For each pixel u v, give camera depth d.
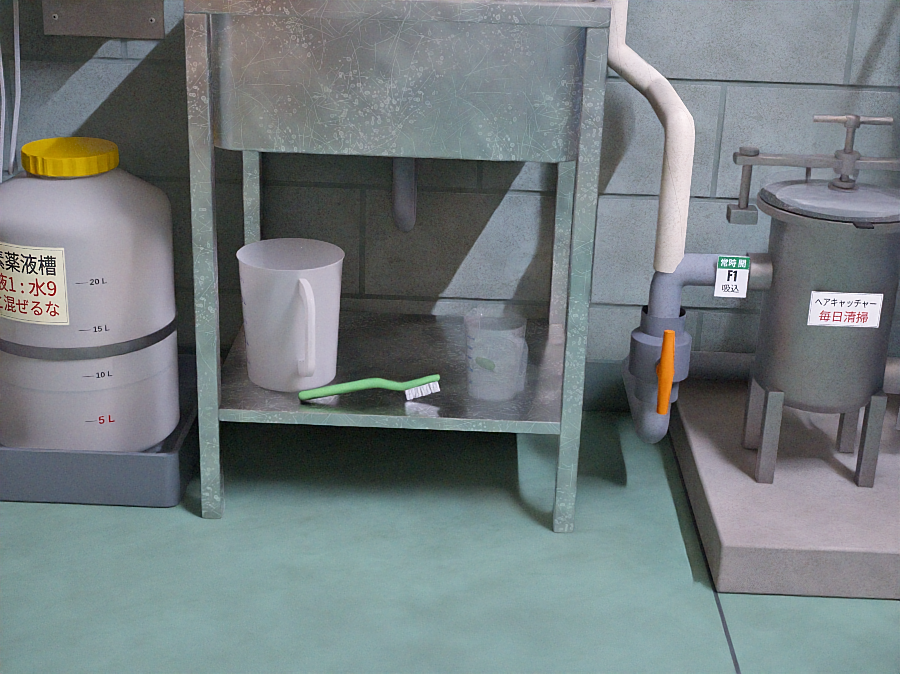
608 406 2.500
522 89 1.866
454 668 1.742
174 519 2.079
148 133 2.349
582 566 1.988
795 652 1.800
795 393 2.013
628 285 2.424
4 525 2.045
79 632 1.790
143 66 2.309
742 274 2.004
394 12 1.804
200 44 1.830
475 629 1.826
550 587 1.931
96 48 2.300
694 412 2.315
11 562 1.947
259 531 2.053
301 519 2.091
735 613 1.884
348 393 2.092
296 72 1.865
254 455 2.291
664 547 2.047
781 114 2.310
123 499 2.103
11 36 2.297
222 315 2.463
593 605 1.891
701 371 2.388
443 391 2.111
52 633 1.786
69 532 2.032
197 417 2.228
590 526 2.100
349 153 1.904
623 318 2.446
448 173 2.360
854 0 2.245
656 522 2.119
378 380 2.058
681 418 2.299
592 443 2.377
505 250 2.407
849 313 1.950
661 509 2.159
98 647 1.760
